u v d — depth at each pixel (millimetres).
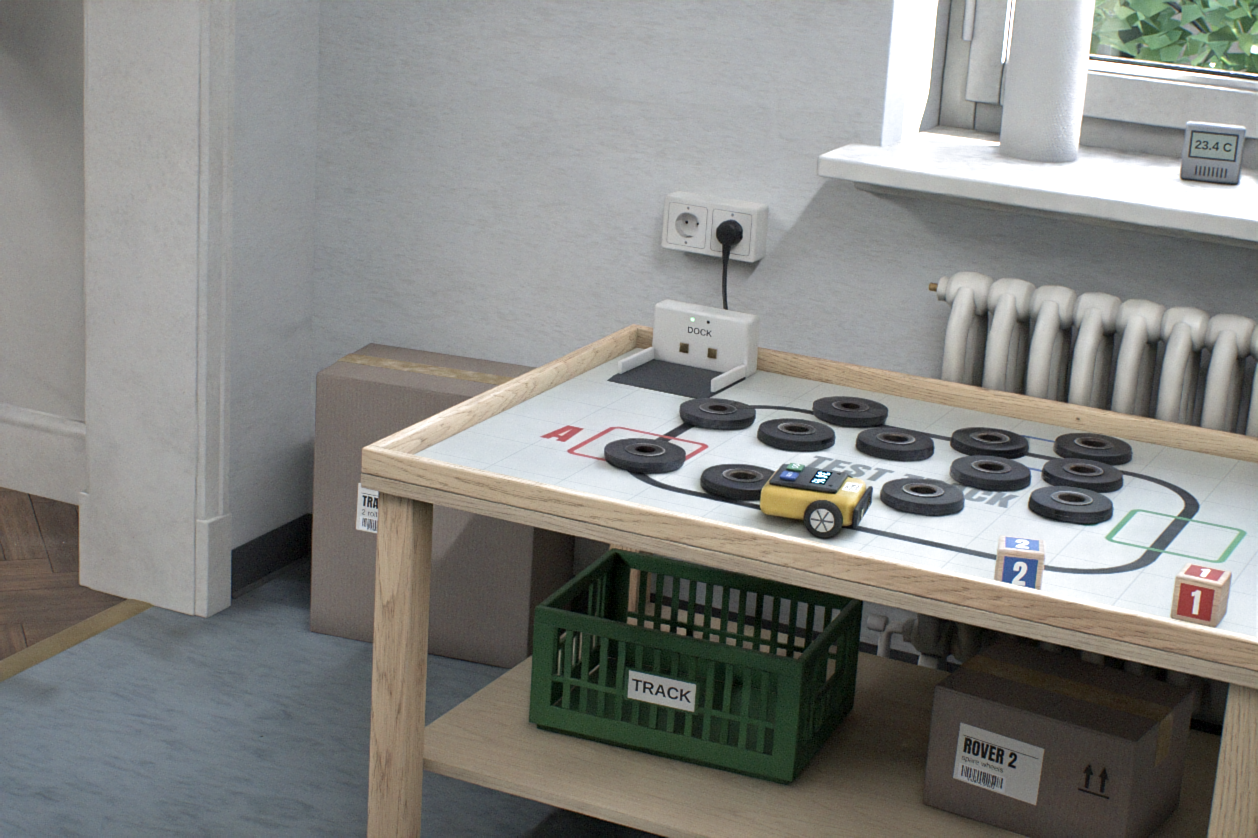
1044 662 3002
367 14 3738
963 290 3287
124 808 3116
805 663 2940
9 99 4091
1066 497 2885
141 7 3531
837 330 3510
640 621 3289
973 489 2928
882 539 2732
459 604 3630
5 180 4136
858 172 3288
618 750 3055
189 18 3498
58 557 3972
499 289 3749
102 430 3753
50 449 4218
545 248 3695
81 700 3431
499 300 3753
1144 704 2891
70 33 4001
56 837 3028
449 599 3633
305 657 3629
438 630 3653
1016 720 2862
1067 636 2502
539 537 3589
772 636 3218
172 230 3601
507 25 3633
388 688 2929
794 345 3546
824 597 3167
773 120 3477
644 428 3089
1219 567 2710
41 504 4215
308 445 3979
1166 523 2848
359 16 3745
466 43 3672
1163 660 2462
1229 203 3156
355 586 3679
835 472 2784
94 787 3169
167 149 3570
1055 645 3321
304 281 3877
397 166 3779
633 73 3559
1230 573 2547
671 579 3734
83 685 3481
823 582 2614
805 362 3357
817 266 3500
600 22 3563
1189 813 2979
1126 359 3177
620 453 2933
